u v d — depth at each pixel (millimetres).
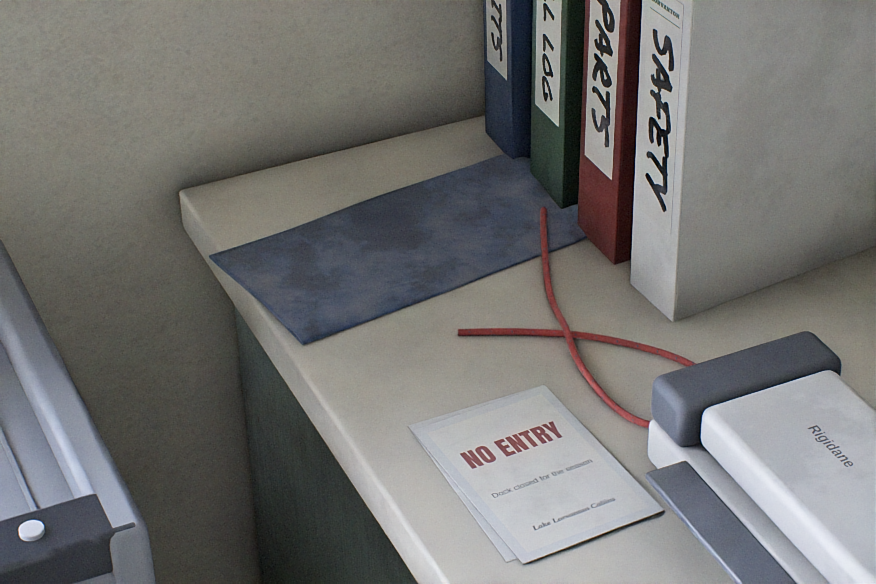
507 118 1673
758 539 1223
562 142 1585
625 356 1452
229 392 1831
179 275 1737
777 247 1507
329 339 1477
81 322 1718
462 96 1769
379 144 1722
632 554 1271
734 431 1251
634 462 1349
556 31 1542
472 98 1775
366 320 1494
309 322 1485
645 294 1513
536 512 1303
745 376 1299
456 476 1336
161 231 1705
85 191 1651
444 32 1724
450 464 1347
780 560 1206
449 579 1254
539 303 1512
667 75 1388
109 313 1726
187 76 1636
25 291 1452
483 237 1586
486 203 1630
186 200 1651
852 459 1225
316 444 1613
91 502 1247
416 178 1672
